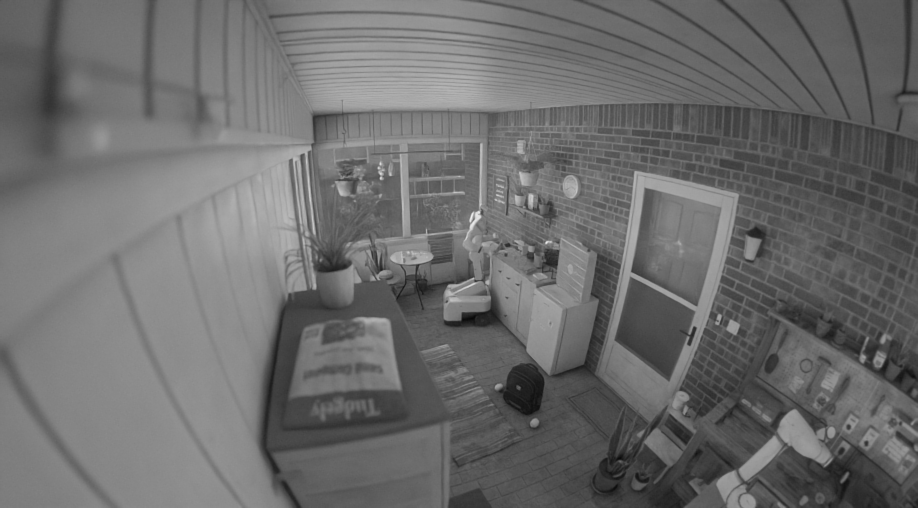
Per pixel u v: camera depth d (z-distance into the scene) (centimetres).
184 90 25.5
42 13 6.5
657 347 235.0
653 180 223.1
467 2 72.1
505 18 82.9
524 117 380.4
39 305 12.1
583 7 67.2
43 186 12.8
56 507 8.7
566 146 318.2
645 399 247.3
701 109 167.2
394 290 509.2
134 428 22.4
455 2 72.3
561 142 324.3
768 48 52.8
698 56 82.6
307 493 68.5
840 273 90.5
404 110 415.1
